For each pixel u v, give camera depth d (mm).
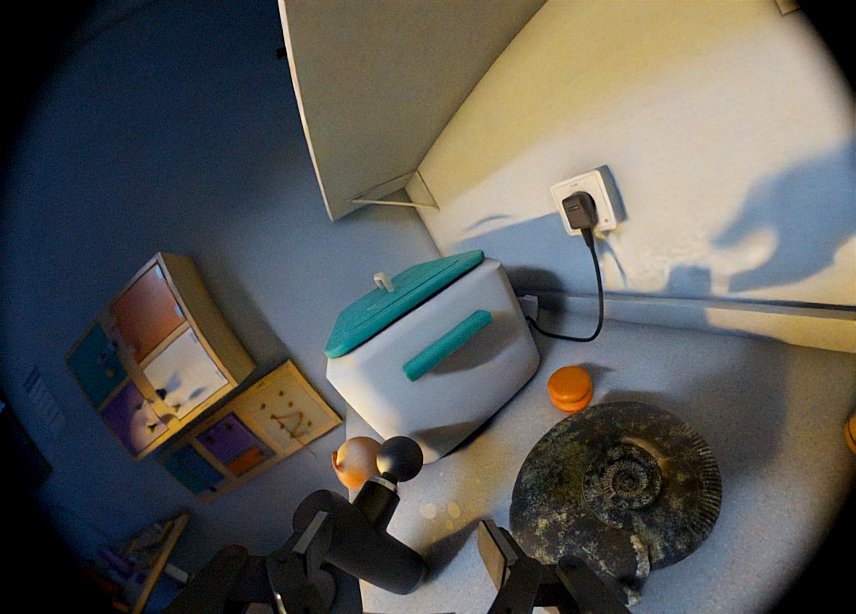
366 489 141
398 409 211
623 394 190
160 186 378
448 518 166
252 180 528
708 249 149
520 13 136
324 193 408
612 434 133
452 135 402
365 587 110
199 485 413
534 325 381
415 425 220
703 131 100
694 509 52
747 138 68
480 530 83
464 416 245
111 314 249
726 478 60
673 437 97
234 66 413
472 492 185
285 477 591
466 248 637
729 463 65
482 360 250
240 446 508
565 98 197
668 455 90
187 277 412
